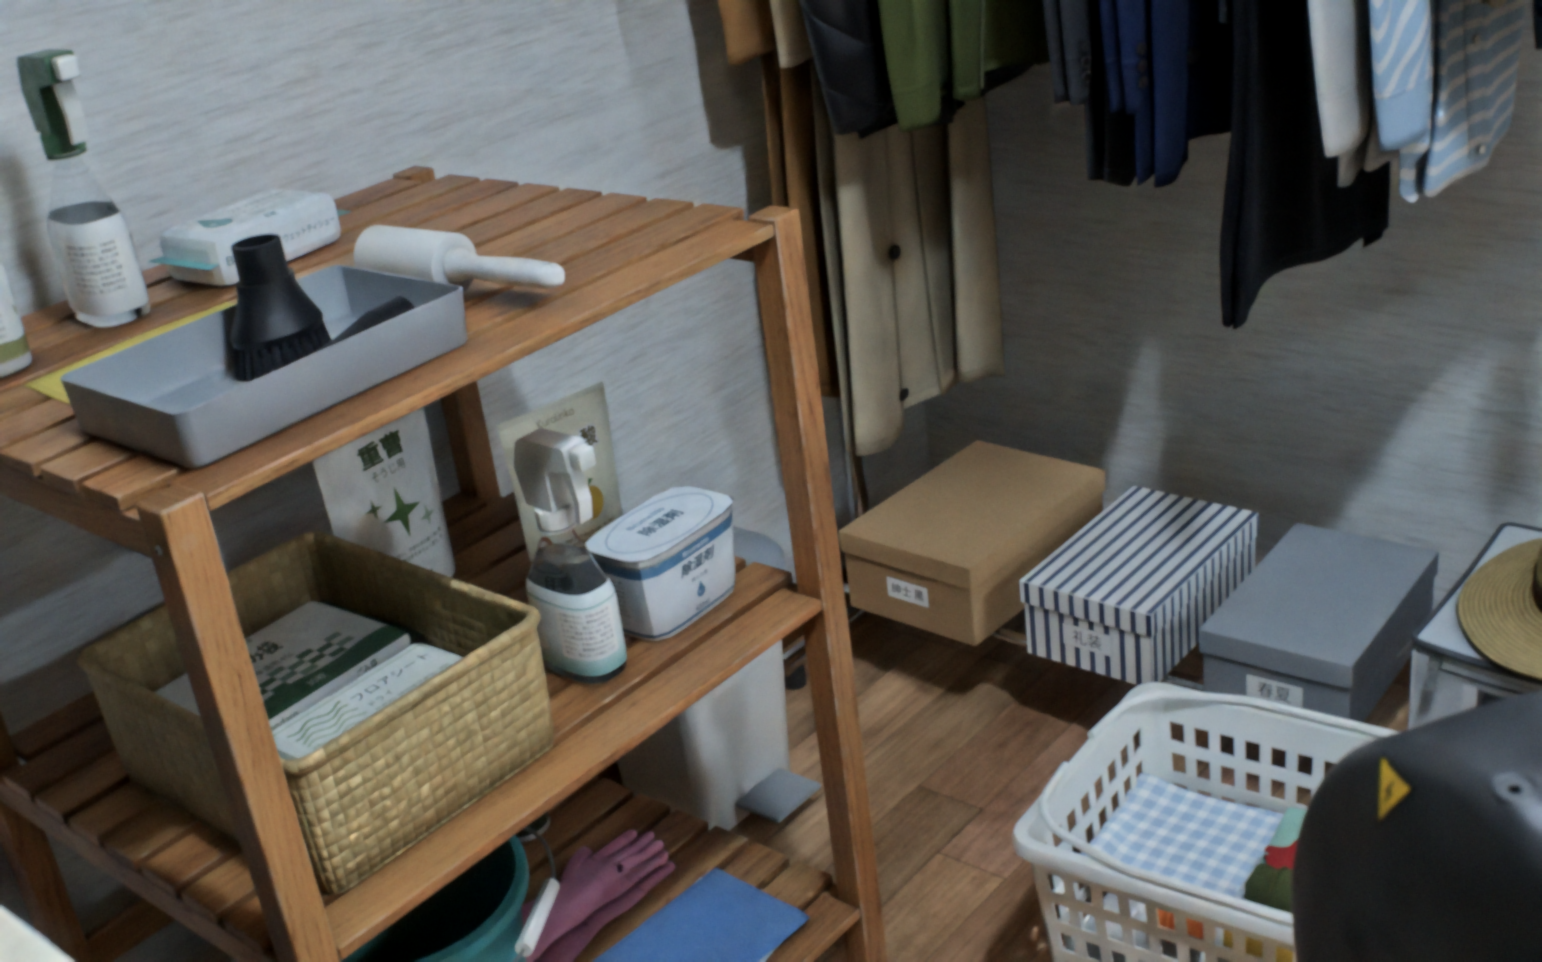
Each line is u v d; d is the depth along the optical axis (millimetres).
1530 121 2045
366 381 1291
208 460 1197
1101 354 2602
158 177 1735
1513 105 2051
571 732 1566
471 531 1965
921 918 2069
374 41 1907
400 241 1484
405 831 1415
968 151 2388
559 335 1378
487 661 1448
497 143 2071
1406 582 2132
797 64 2095
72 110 1452
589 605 1582
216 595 1170
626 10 2194
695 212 1623
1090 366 2625
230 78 1777
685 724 2183
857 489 2606
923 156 2368
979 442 2650
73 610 1748
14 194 1621
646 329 2330
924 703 2497
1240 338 2432
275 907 1267
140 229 1730
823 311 2324
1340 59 1603
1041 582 2253
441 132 2003
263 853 1241
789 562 2671
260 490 1899
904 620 2424
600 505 1808
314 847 1352
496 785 1490
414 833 1424
